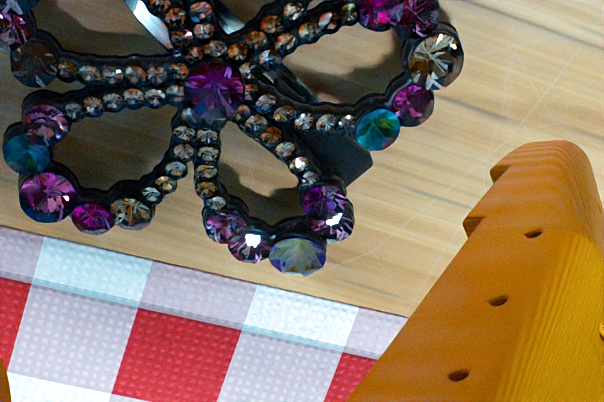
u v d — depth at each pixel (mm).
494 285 134
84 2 228
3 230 243
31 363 254
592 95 242
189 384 259
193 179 242
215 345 256
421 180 246
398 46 235
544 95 241
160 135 238
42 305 250
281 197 245
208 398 261
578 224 140
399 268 253
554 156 153
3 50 230
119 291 250
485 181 247
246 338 256
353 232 249
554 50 237
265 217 247
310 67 235
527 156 155
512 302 131
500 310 131
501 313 130
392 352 131
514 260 137
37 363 255
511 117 242
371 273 253
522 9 234
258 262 250
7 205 242
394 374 128
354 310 255
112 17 229
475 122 242
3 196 241
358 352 259
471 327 130
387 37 234
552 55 238
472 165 245
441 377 125
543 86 240
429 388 124
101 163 240
